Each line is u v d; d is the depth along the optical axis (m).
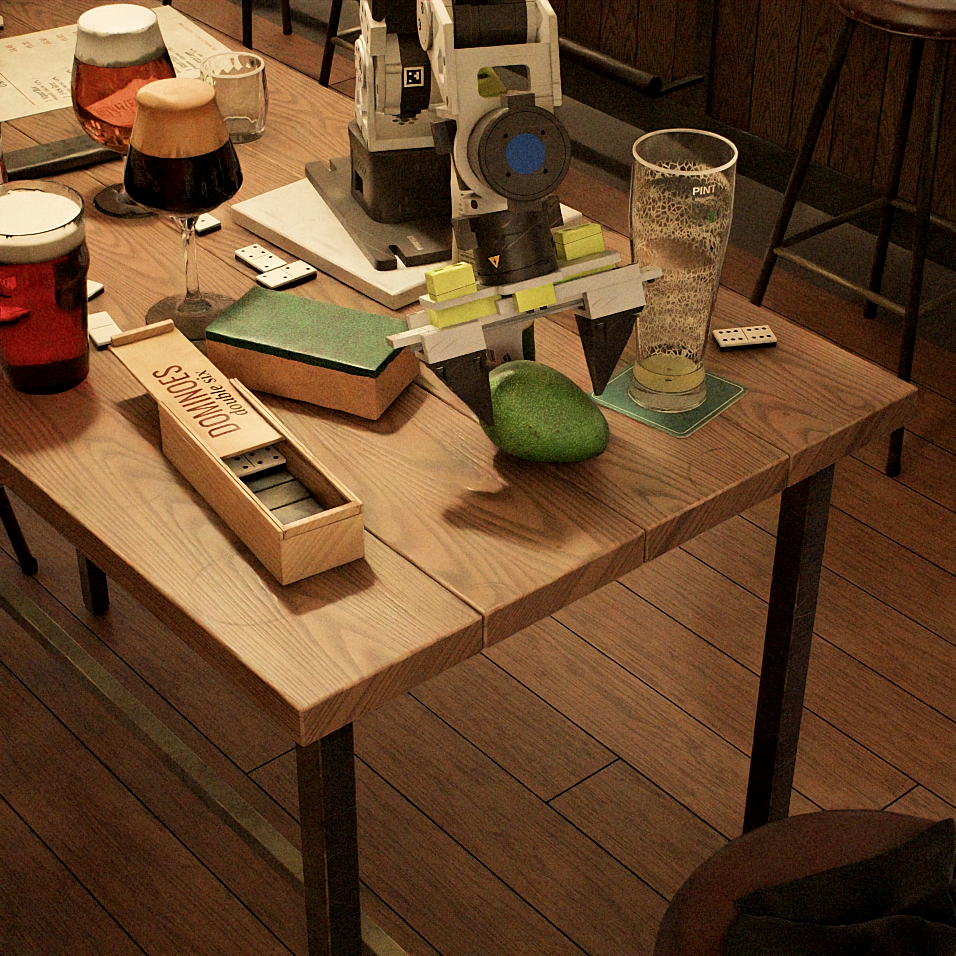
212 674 2.759
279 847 2.051
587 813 2.529
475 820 2.517
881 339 3.568
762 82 4.011
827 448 1.455
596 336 1.371
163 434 1.406
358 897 1.380
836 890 1.386
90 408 1.473
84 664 2.301
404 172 1.654
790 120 3.992
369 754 2.621
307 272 1.642
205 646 1.260
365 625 1.254
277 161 1.845
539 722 2.677
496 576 1.299
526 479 1.396
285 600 1.276
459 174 1.329
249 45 4.307
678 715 2.691
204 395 1.410
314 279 1.648
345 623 1.256
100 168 1.830
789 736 1.704
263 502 1.334
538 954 2.327
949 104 3.657
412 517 1.356
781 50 3.937
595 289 1.357
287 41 4.783
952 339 3.569
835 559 2.998
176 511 1.360
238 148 1.869
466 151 1.278
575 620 2.868
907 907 1.340
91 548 1.352
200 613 1.264
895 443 3.166
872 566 2.983
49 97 1.968
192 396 1.408
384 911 2.384
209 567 1.306
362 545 1.309
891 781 2.583
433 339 1.331
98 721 2.674
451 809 2.533
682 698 2.722
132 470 1.403
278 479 1.357
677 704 2.711
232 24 4.876
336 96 1.976
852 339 3.568
